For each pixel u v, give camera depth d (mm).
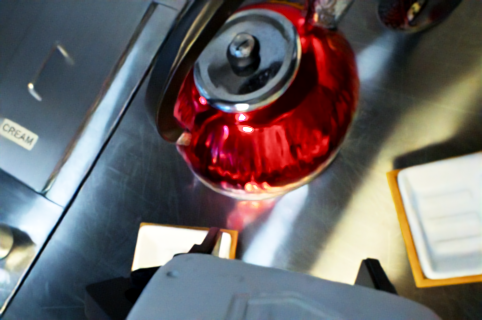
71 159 565
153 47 562
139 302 119
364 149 455
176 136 404
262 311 115
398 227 430
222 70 380
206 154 417
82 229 539
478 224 391
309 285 134
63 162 568
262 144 386
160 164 524
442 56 452
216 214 489
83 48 587
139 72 561
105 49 576
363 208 443
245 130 382
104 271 517
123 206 528
